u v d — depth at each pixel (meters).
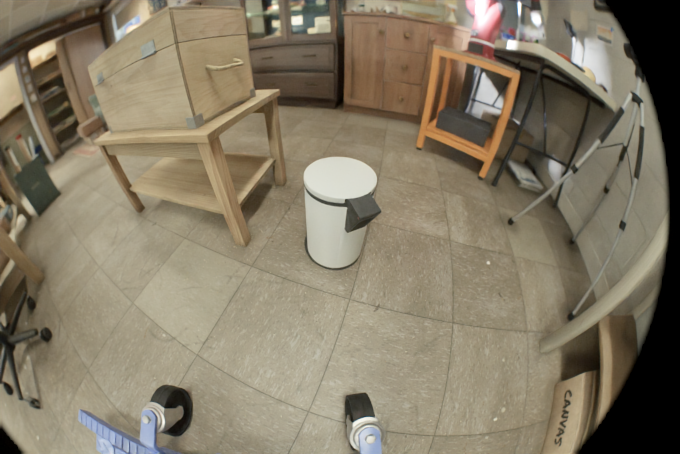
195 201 0.665
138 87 0.409
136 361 0.391
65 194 1.107
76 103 2.141
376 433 0.205
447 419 0.260
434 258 0.599
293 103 1.796
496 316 0.415
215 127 0.430
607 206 0.280
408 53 1.111
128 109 0.479
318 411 0.334
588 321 0.140
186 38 0.322
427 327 0.447
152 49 0.321
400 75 1.240
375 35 1.120
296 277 0.597
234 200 0.575
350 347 0.441
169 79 0.368
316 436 0.289
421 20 0.907
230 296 0.559
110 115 0.533
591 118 0.338
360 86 1.422
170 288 0.574
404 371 0.377
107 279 0.583
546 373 0.217
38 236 0.758
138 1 1.587
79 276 0.579
